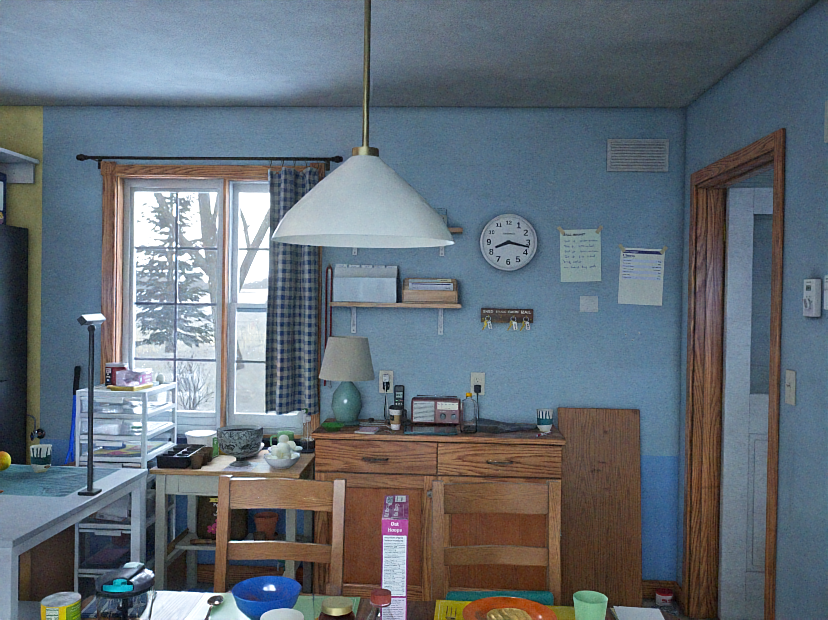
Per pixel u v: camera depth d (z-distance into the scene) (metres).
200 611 1.761
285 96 3.701
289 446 3.473
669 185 3.804
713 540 3.596
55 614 1.541
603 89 3.486
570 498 3.761
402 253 3.880
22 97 3.803
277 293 3.783
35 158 3.977
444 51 2.983
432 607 1.817
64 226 3.973
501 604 1.793
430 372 3.879
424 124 3.867
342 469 3.480
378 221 1.232
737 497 3.539
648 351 3.819
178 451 3.559
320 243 1.509
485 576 3.460
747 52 2.936
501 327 3.857
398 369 3.888
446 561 2.194
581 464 3.780
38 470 3.006
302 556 2.213
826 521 2.319
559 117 3.830
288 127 3.904
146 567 3.505
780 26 2.653
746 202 3.522
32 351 3.990
